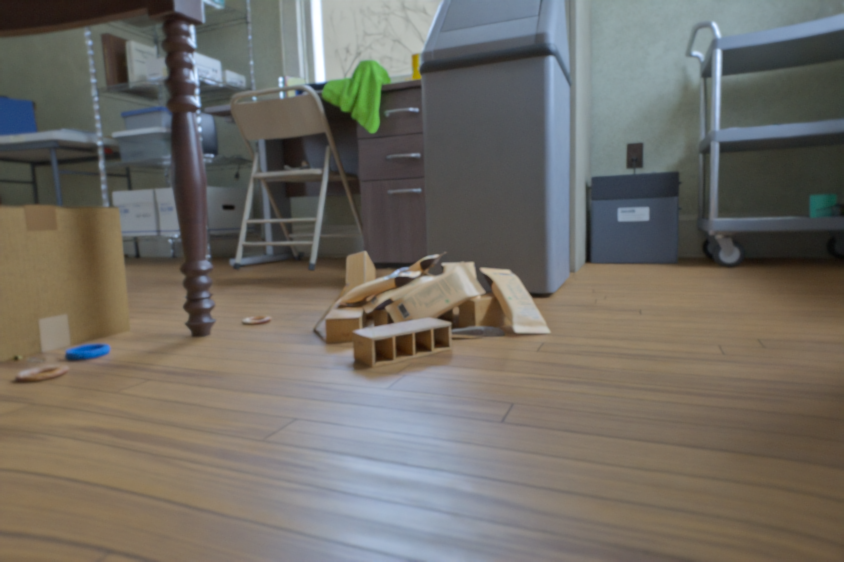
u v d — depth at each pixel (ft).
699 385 2.080
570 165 5.862
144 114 9.269
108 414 1.965
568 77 4.807
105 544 1.173
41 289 2.972
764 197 6.974
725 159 7.097
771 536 1.128
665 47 7.222
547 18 4.124
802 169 6.782
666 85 7.269
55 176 9.478
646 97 7.380
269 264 8.429
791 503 1.248
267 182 8.666
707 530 1.147
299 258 8.874
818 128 5.427
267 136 7.447
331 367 2.479
